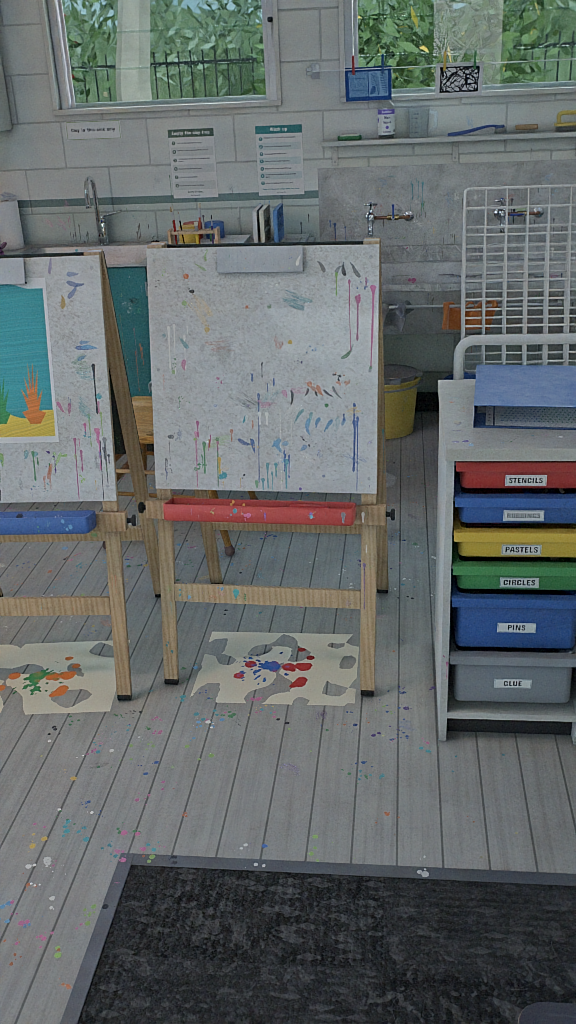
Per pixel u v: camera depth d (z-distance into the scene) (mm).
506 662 2299
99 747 2473
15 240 4457
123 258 4456
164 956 1880
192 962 1864
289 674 2732
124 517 2509
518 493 2290
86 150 4367
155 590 3143
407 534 3507
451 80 3889
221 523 3037
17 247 4473
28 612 2609
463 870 2042
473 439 2097
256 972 1837
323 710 2573
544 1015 1030
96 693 2690
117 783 2345
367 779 2318
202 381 2498
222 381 2489
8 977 1852
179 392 2514
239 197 4385
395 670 2727
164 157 4344
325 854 2104
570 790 2252
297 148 4267
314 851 2113
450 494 2142
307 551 3420
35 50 4207
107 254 4457
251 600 2612
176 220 4460
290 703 2608
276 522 2437
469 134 4145
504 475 2119
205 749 2447
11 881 2073
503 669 2336
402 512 3680
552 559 2352
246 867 2076
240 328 2452
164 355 2500
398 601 3075
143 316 4056
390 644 2850
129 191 4425
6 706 2653
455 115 4143
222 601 2627
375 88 3934
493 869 2044
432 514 3652
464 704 2424
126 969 1856
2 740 2517
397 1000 1769
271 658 2810
